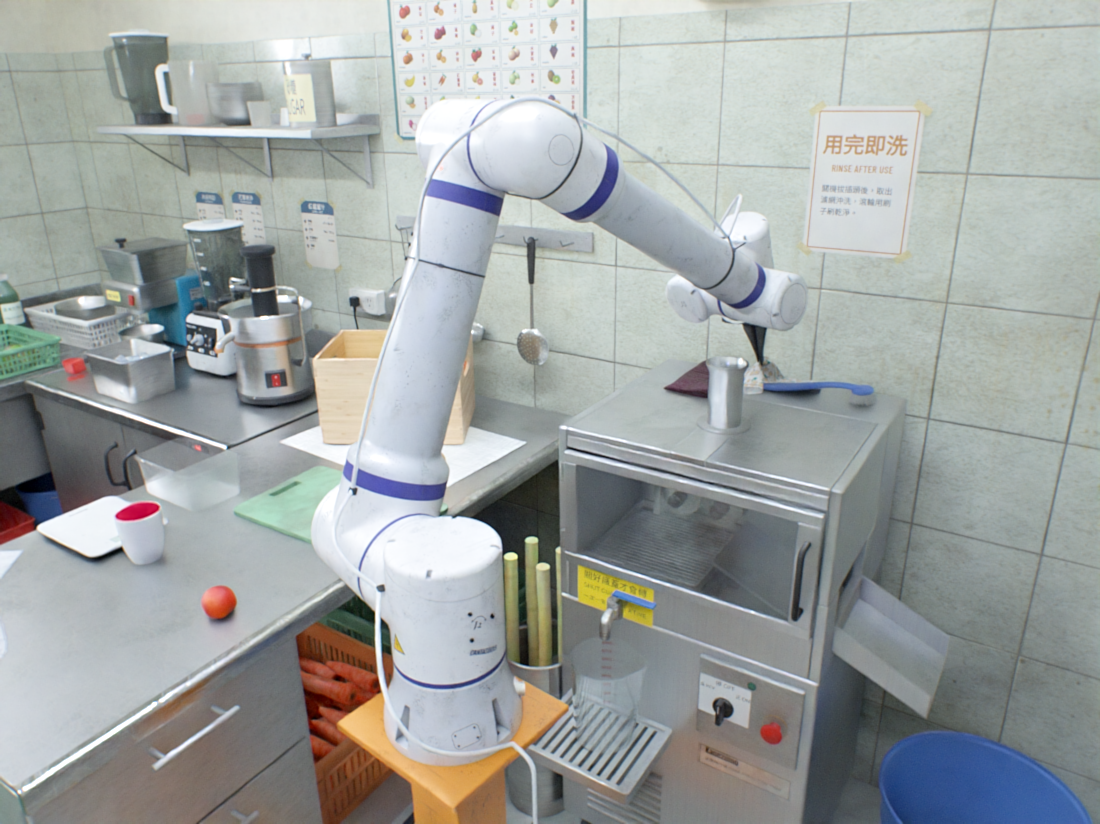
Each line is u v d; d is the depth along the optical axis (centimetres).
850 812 206.8
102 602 149.0
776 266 186.7
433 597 105.1
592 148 109.1
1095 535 167.5
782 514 139.4
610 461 156.6
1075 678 178.2
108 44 294.8
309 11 239.1
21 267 318.3
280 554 163.3
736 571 160.9
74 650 136.3
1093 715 178.5
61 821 115.4
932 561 187.6
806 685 148.9
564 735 170.0
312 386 245.6
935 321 171.9
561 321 223.6
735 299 139.7
